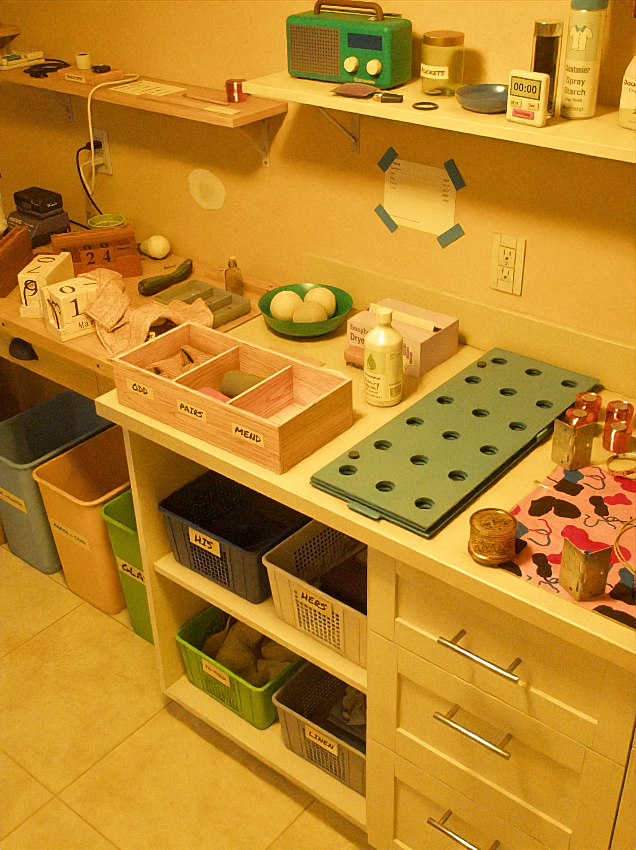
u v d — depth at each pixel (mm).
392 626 1610
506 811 1622
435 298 2020
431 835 1808
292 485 1604
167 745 2297
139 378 1765
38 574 2835
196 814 2135
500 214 1860
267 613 1964
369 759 1820
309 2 1937
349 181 2061
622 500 1548
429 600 1536
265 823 2112
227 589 2024
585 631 1308
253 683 2236
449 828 1761
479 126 1560
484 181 1852
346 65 1755
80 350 2057
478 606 1459
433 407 1759
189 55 2204
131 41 2305
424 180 1936
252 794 2176
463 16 1739
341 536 2064
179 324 2044
